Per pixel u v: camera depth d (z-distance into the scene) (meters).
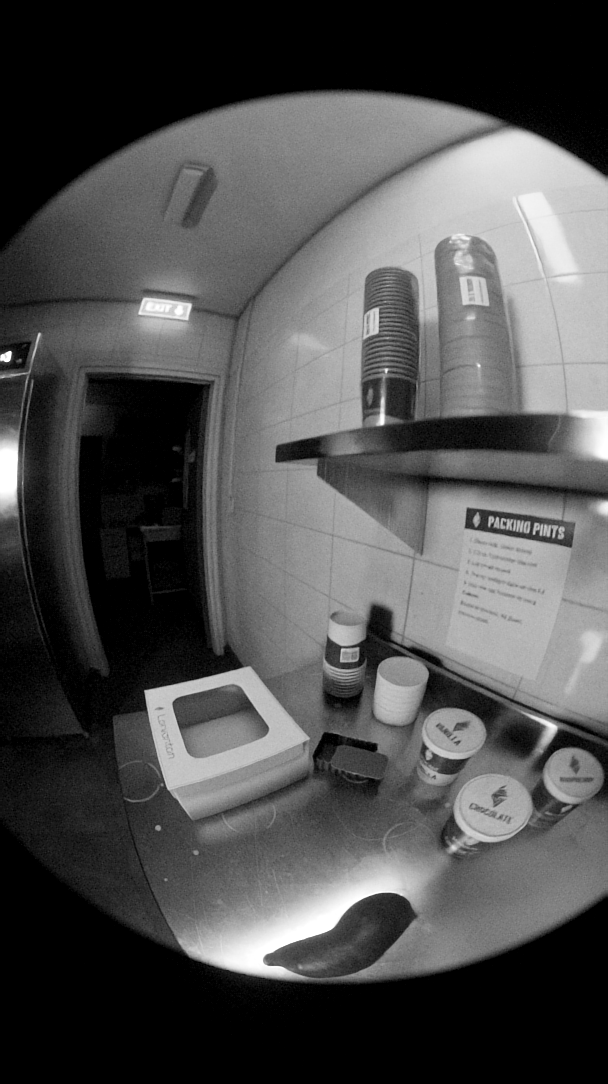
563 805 0.170
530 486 0.404
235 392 1.531
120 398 2.905
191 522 2.051
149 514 2.672
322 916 0.109
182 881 0.118
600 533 0.314
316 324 0.839
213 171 0.337
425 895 0.132
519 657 0.425
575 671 0.337
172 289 1.083
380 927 0.075
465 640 0.518
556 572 0.376
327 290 0.776
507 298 0.356
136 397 3.004
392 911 0.095
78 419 1.104
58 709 0.705
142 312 1.066
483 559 0.485
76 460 1.173
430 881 0.152
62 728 0.704
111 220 0.379
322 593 0.907
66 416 1.029
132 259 0.704
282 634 1.179
